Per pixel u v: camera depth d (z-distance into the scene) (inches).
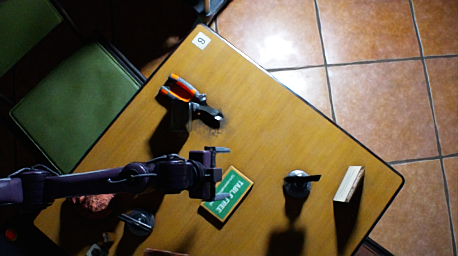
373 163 56.15
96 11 88.48
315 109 57.11
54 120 65.87
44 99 66.29
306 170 55.75
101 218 52.82
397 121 86.55
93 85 66.94
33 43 62.14
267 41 88.44
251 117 56.66
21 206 46.50
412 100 87.37
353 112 86.57
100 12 88.47
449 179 84.92
